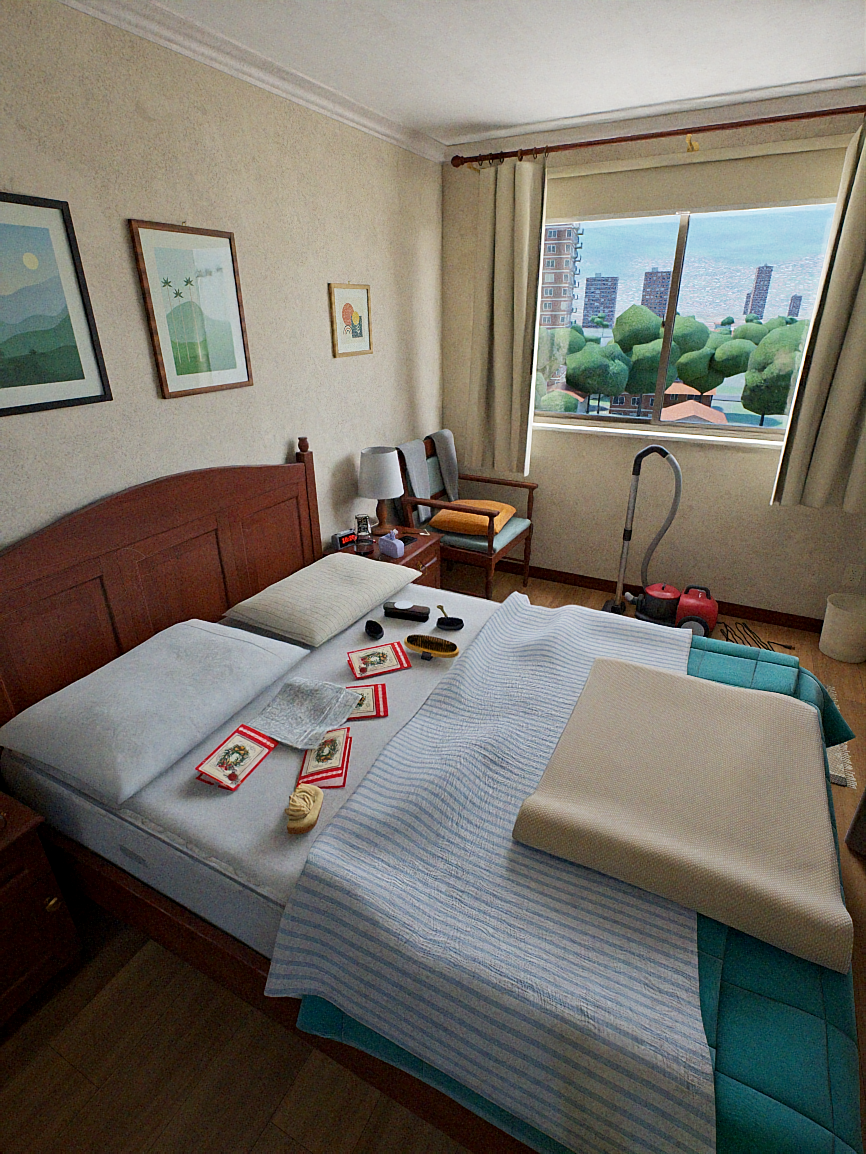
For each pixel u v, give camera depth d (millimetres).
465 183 3081
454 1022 927
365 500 3048
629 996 937
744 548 3115
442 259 3285
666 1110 802
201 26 1705
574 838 1167
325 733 1541
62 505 1663
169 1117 1266
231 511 2160
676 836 1200
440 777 1330
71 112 1498
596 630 2004
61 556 1627
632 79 2155
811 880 1111
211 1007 1464
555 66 2031
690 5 1627
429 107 2431
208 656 1720
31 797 1536
